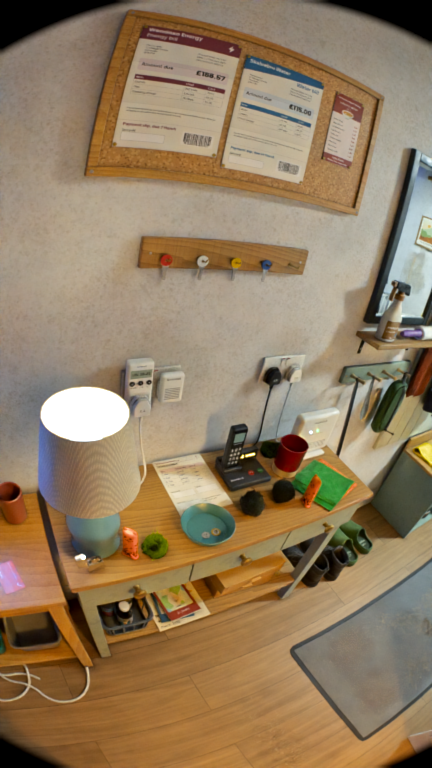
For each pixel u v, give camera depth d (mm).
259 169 702
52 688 958
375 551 1849
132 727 897
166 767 755
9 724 734
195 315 880
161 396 925
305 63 556
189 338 911
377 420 1475
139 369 841
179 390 938
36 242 611
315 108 645
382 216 945
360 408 1470
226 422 1146
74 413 693
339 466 1199
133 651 1208
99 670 1093
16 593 666
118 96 486
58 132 496
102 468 579
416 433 1899
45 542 809
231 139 633
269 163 701
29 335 714
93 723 871
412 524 1886
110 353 834
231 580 1236
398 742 846
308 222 859
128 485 642
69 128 500
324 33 513
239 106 588
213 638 1329
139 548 822
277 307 977
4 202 531
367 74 626
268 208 790
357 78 629
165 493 985
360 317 1152
